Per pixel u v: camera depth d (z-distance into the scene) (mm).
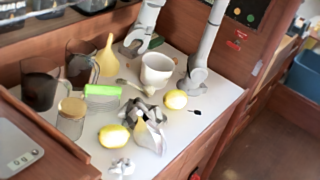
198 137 1282
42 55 1287
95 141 1166
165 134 1276
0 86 1070
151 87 1392
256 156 2648
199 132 1332
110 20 1512
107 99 1337
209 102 1489
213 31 1351
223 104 1504
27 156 920
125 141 1139
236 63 1640
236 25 1575
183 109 1409
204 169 1955
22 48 1191
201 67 1410
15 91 1244
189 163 1501
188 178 1648
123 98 1365
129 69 1518
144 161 1156
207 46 1388
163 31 1792
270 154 2706
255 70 1552
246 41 1577
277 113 3136
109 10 1544
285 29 1461
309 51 3181
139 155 1170
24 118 1038
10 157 905
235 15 1520
